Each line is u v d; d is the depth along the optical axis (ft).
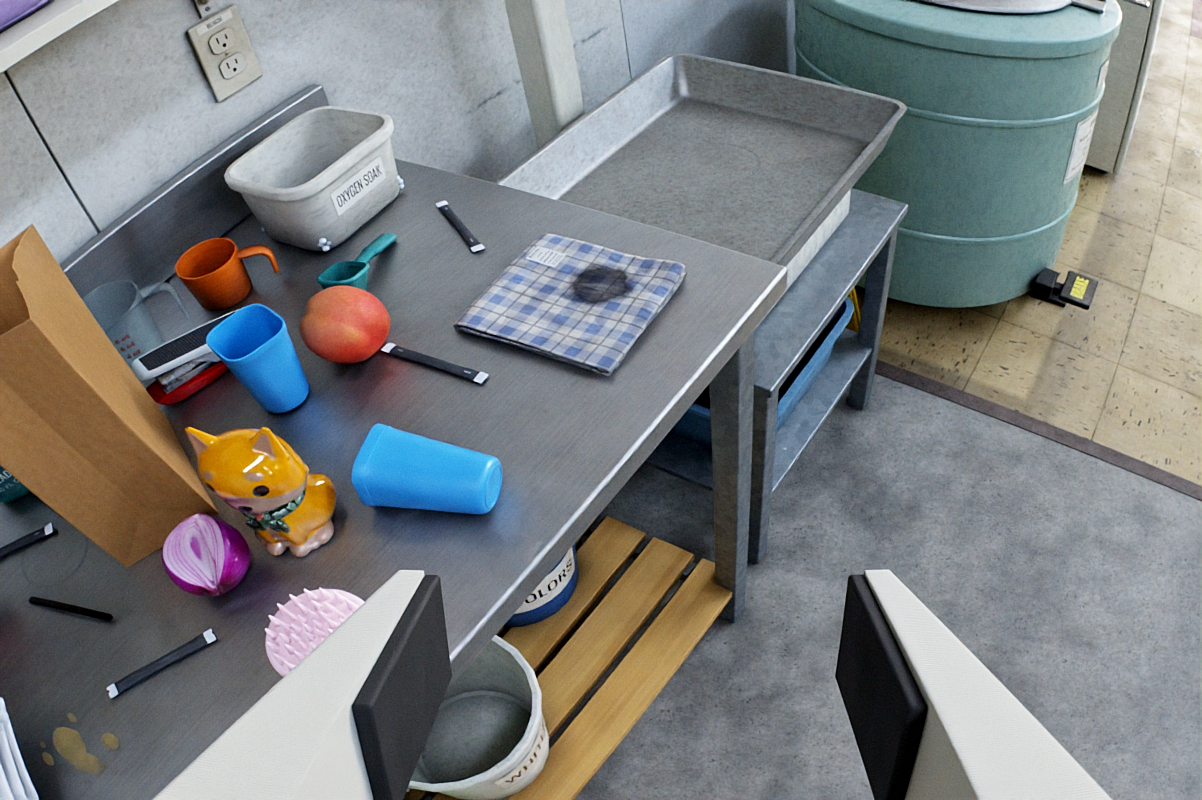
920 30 4.343
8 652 2.156
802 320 4.073
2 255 1.942
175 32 2.721
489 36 4.099
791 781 4.408
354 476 2.217
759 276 2.785
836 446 5.828
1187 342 6.022
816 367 5.082
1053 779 0.200
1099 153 7.235
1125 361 5.982
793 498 5.609
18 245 1.969
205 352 2.658
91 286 2.883
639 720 4.765
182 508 2.327
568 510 2.298
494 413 2.539
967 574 5.081
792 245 3.453
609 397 2.529
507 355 2.682
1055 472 5.455
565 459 2.406
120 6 2.473
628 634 4.618
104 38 2.494
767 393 3.851
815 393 5.260
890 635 0.298
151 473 2.184
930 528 5.329
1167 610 4.663
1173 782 3.934
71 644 2.163
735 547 4.264
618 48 5.024
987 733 0.227
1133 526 5.092
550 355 2.633
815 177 4.138
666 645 4.550
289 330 2.883
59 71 2.416
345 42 3.407
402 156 4.039
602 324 2.674
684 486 5.770
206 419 2.664
